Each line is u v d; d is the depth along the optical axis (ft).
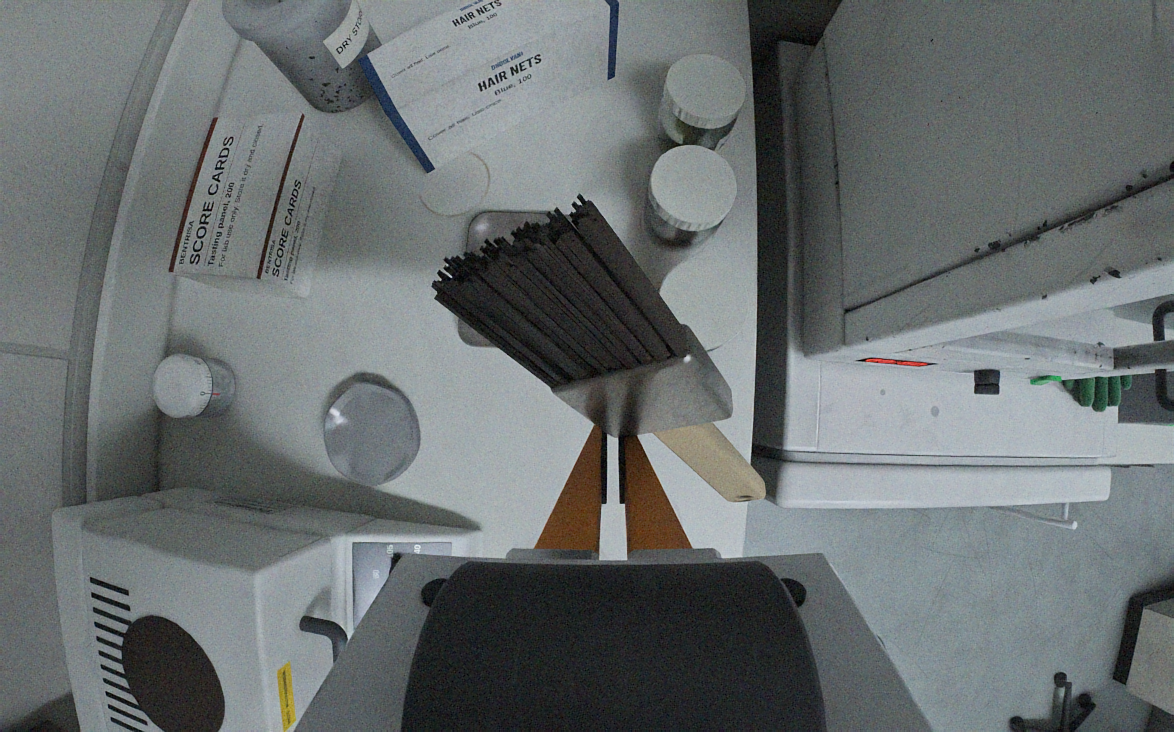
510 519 1.340
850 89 1.147
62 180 0.895
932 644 4.222
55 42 0.744
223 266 1.105
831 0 1.463
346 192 1.388
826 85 1.297
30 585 0.834
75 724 0.880
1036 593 4.266
